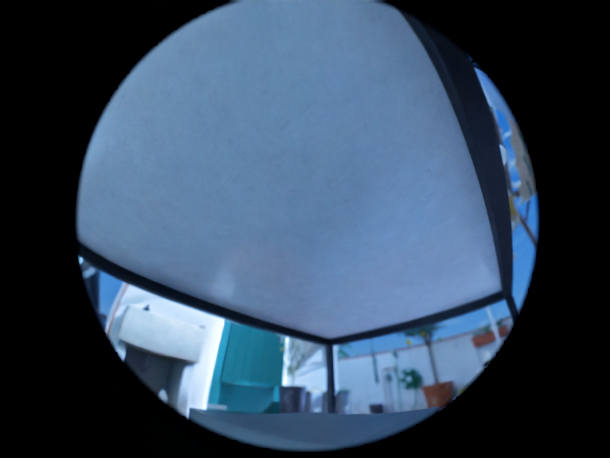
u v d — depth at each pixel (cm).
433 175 42.8
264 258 68.0
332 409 118.9
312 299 93.1
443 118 33.7
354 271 73.6
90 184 44.7
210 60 27.9
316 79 30.3
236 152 39.8
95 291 195.0
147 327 115.5
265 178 44.3
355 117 34.6
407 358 318.6
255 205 50.3
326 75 29.8
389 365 332.8
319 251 64.6
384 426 21.2
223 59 27.9
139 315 115.4
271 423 26.6
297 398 168.9
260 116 34.6
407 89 30.7
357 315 109.6
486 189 40.4
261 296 91.6
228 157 40.6
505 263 62.3
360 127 35.8
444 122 34.2
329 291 86.4
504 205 42.5
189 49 26.3
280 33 25.6
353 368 375.6
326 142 38.1
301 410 164.7
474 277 78.6
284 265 71.2
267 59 28.2
